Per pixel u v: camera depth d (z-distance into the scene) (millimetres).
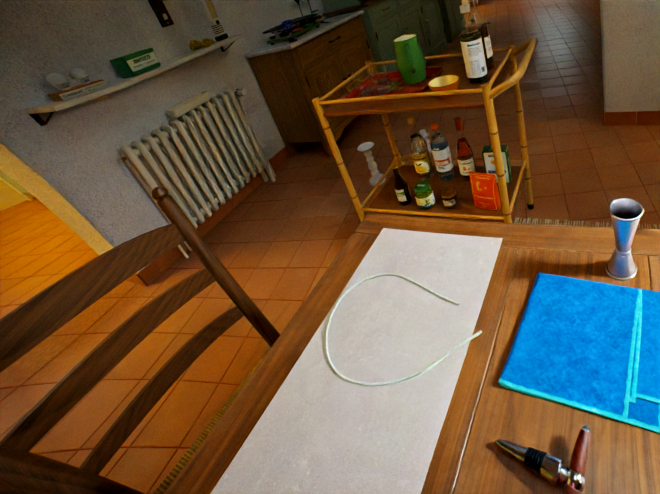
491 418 385
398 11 3594
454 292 551
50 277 2131
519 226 648
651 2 1882
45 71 1522
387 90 1440
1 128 1422
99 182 1682
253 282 1743
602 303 472
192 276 720
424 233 681
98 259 594
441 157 1672
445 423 390
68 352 1572
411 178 1824
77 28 1613
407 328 511
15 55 1456
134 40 1821
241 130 2347
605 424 355
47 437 1263
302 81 2457
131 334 628
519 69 1094
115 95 1744
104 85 1576
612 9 1970
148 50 1746
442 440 374
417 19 3985
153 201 1914
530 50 1241
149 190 1847
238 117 2398
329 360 481
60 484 538
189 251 2071
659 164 1888
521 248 605
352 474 358
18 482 511
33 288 2067
